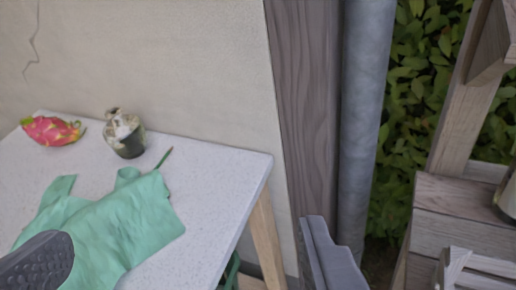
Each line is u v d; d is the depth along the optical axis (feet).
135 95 2.574
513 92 2.599
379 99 1.906
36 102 3.261
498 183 2.032
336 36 1.770
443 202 1.993
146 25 2.045
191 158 2.491
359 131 2.049
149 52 2.195
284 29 1.704
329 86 1.846
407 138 3.008
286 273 3.791
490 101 1.698
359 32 1.630
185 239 2.012
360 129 2.037
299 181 2.524
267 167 2.337
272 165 2.430
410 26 2.573
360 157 2.203
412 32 2.580
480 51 1.455
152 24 2.021
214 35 1.903
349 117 2.016
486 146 3.250
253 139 2.400
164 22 1.976
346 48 1.755
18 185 2.542
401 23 2.504
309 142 2.196
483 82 1.542
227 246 1.941
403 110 2.794
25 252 0.448
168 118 2.616
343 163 2.333
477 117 1.782
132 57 2.291
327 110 1.959
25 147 2.862
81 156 2.679
